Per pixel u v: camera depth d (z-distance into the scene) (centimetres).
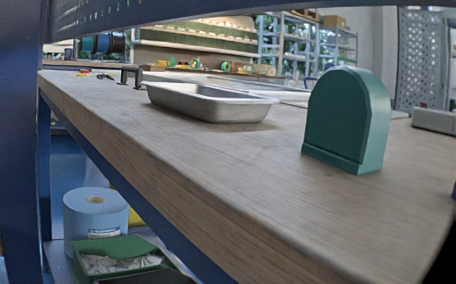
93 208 112.3
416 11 208.8
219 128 32.6
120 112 38.6
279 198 14.7
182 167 19.6
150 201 22.6
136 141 25.7
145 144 24.7
